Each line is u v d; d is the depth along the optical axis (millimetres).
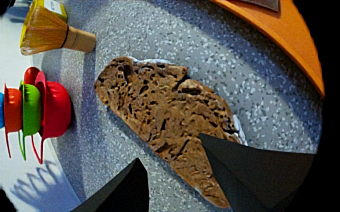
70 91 233
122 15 173
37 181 211
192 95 114
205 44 120
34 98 170
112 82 157
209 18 117
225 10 108
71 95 231
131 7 165
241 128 100
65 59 250
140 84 137
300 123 75
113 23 181
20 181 180
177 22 134
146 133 136
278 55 86
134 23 162
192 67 127
